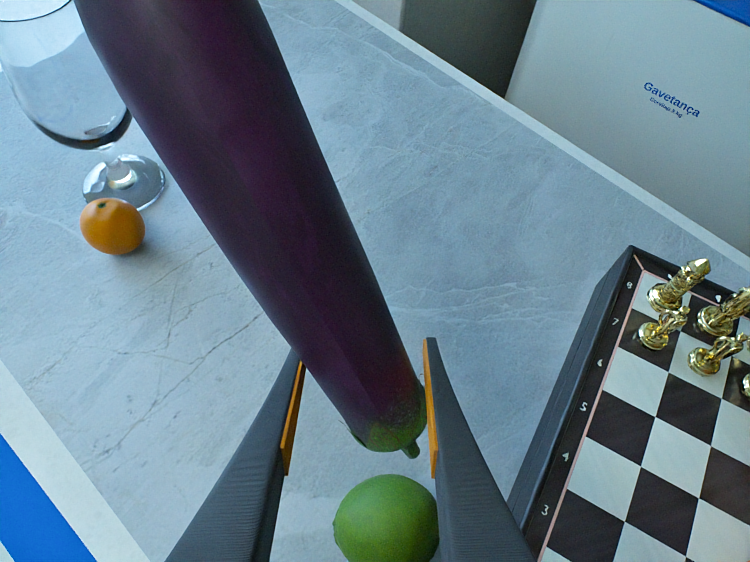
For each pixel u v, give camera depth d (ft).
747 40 1.978
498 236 1.671
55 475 1.233
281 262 0.500
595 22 2.310
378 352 0.571
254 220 0.482
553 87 2.653
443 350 1.457
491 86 4.250
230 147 0.457
